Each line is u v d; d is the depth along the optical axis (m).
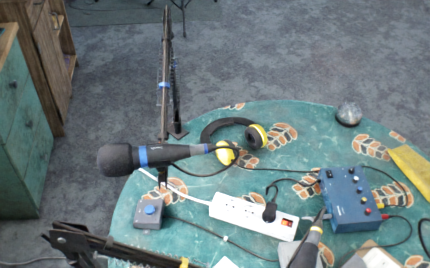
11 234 1.908
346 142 1.317
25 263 1.805
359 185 1.141
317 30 3.073
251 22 3.134
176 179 1.214
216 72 2.726
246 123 1.330
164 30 0.920
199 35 3.011
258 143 1.248
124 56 2.836
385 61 2.830
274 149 1.295
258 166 1.249
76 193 2.072
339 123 1.366
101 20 3.134
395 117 2.459
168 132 1.336
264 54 2.863
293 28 3.086
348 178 1.157
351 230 1.087
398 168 1.246
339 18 3.192
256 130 1.248
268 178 1.219
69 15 3.183
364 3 3.355
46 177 2.136
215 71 2.733
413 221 1.120
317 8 3.286
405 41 2.998
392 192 1.186
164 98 0.861
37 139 1.962
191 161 1.260
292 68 2.763
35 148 1.928
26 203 1.875
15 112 1.721
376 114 2.475
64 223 0.558
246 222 1.085
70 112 2.463
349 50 2.909
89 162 2.208
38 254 1.842
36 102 1.976
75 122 2.407
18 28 1.735
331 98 2.567
